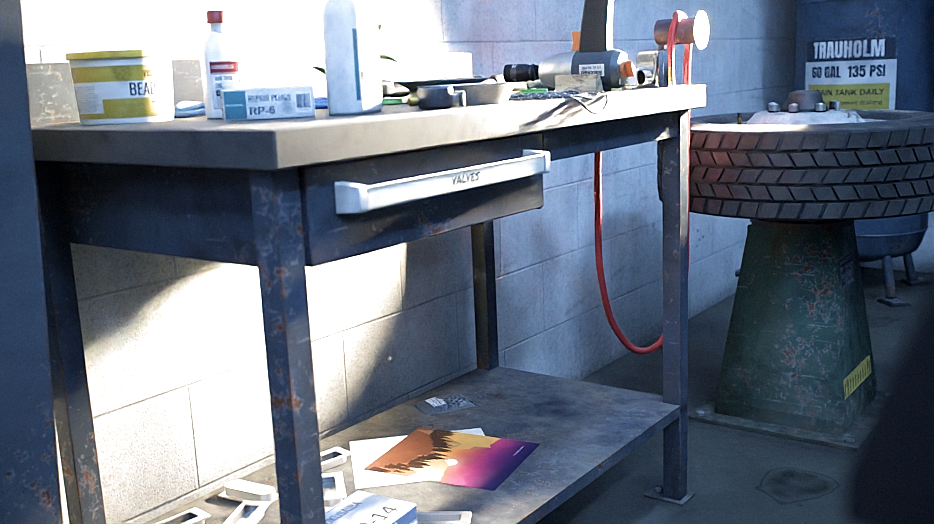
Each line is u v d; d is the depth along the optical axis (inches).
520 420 79.37
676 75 130.68
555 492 65.80
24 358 46.71
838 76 140.63
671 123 75.54
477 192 55.12
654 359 122.69
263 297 44.52
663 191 78.34
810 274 95.16
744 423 98.86
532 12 101.12
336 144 43.97
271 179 42.68
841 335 95.24
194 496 70.69
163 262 66.78
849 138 83.31
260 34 71.98
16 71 43.80
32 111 56.17
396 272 86.96
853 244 99.85
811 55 143.82
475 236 90.69
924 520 10.09
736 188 87.72
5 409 46.40
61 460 58.64
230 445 73.04
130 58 51.76
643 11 121.32
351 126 44.65
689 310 141.04
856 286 100.02
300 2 74.91
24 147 44.76
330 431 81.77
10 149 44.24
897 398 9.99
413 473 69.74
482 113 52.86
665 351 80.99
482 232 90.11
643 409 80.63
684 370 81.26
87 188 54.31
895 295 144.59
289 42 74.35
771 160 85.64
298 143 42.08
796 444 94.18
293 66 72.18
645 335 129.80
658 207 129.67
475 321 92.62
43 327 47.23
